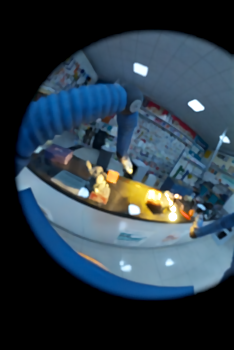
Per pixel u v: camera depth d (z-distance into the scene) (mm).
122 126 323
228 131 3283
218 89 1557
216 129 4004
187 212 1080
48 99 51
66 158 623
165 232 927
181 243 1398
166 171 4758
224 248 1409
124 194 845
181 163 3166
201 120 4228
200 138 6832
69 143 2808
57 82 934
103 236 749
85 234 696
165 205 1022
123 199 771
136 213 690
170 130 5707
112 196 725
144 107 4770
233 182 4163
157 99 4519
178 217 894
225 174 4934
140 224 741
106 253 732
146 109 4808
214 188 5141
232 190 3905
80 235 697
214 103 2301
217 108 2444
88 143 3559
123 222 685
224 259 957
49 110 61
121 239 827
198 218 682
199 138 6811
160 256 1023
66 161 642
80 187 576
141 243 967
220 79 1156
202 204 1625
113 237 783
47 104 53
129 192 920
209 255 1160
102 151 2564
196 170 3469
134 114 277
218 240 1647
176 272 718
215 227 358
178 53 962
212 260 988
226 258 979
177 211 1006
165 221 753
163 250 1174
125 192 883
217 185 5031
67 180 529
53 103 61
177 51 900
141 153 3963
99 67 2152
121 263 680
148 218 698
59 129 99
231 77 847
